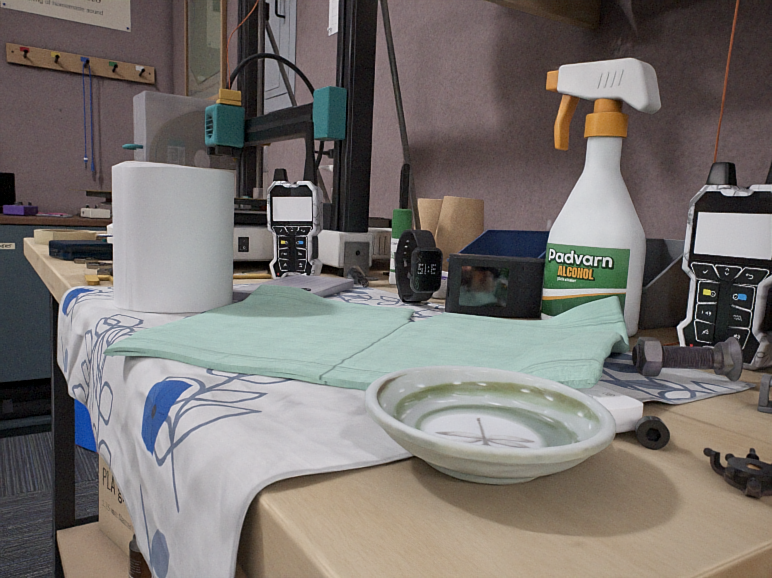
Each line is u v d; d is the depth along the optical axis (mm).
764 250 418
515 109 1032
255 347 399
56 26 2570
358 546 184
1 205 2444
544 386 279
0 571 1521
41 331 2296
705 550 192
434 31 1208
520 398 282
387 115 1356
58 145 2626
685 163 788
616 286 503
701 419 317
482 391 288
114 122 2725
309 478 227
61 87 2606
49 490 1930
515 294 589
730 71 740
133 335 408
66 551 1266
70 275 749
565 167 947
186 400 300
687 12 783
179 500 264
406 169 823
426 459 220
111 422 406
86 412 2208
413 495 217
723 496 230
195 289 534
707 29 762
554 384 277
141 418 333
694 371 414
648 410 328
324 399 314
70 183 2667
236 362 360
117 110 2725
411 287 609
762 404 335
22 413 2356
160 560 292
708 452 254
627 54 854
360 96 831
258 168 1150
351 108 827
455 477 232
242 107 1045
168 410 302
